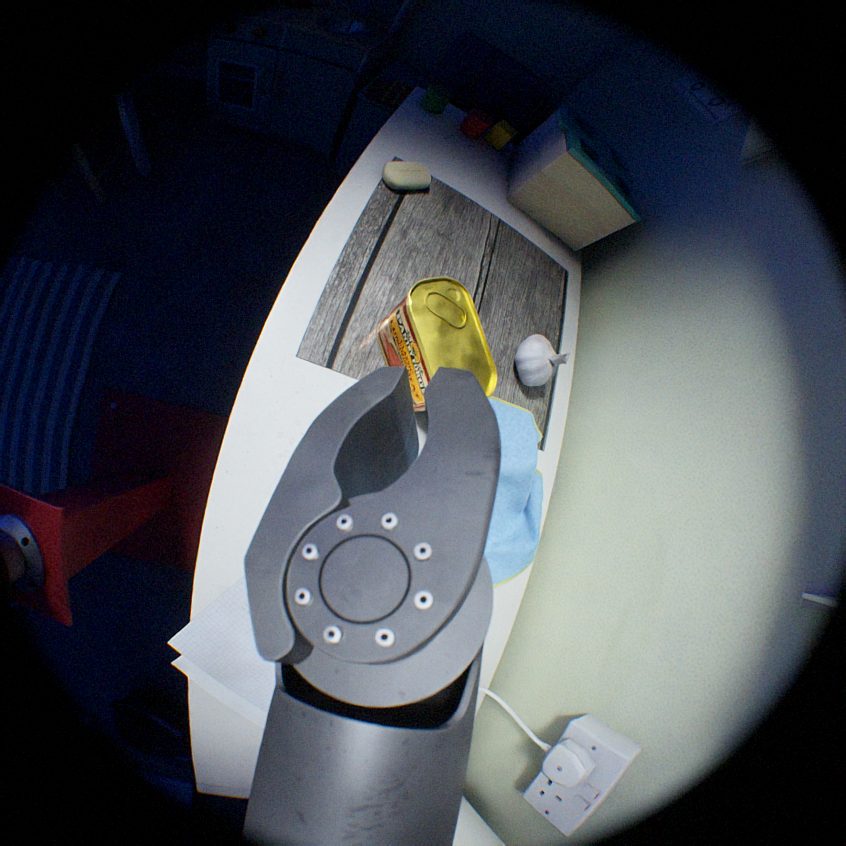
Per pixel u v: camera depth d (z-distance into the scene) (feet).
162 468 2.424
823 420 0.420
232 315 2.808
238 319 2.838
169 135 2.193
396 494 0.282
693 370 0.888
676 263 1.003
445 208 1.088
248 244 2.852
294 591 0.223
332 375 0.893
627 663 0.744
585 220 1.213
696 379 0.871
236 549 0.749
